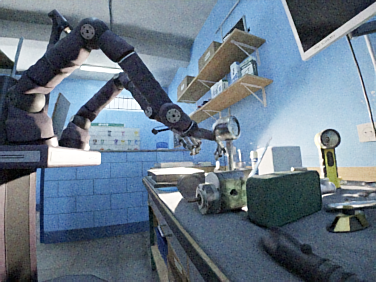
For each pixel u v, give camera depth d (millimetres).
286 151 460
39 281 998
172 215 417
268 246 186
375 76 568
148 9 1886
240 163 1215
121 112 3655
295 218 294
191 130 562
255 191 295
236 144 1476
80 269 1192
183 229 327
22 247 590
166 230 672
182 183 523
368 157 594
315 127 816
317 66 798
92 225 1790
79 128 830
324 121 772
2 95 561
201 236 268
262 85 1138
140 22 2080
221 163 1711
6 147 446
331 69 733
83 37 431
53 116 1827
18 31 1728
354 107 646
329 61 739
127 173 2054
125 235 1885
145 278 1129
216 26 1843
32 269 621
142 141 3743
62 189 1729
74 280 767
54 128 1895
